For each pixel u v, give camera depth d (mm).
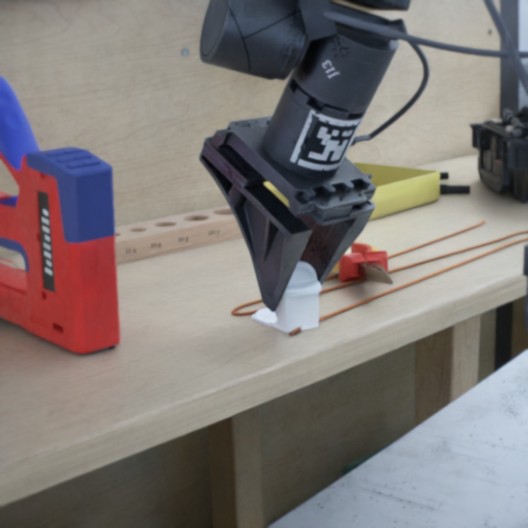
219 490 1220
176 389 655
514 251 975
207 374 680
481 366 1681
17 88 994
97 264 709
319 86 677
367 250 925
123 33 1075
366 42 663
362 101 687
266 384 688
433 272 910
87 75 1051
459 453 588
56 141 1037
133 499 1184
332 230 759
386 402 1507
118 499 1167
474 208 1172
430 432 618
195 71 1154
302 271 762
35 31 998
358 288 867
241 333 761
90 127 1064
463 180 1348
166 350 728
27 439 582
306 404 1379
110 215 709
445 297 835
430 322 813
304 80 683
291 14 648
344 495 543
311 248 774
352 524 512
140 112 1108
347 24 643
